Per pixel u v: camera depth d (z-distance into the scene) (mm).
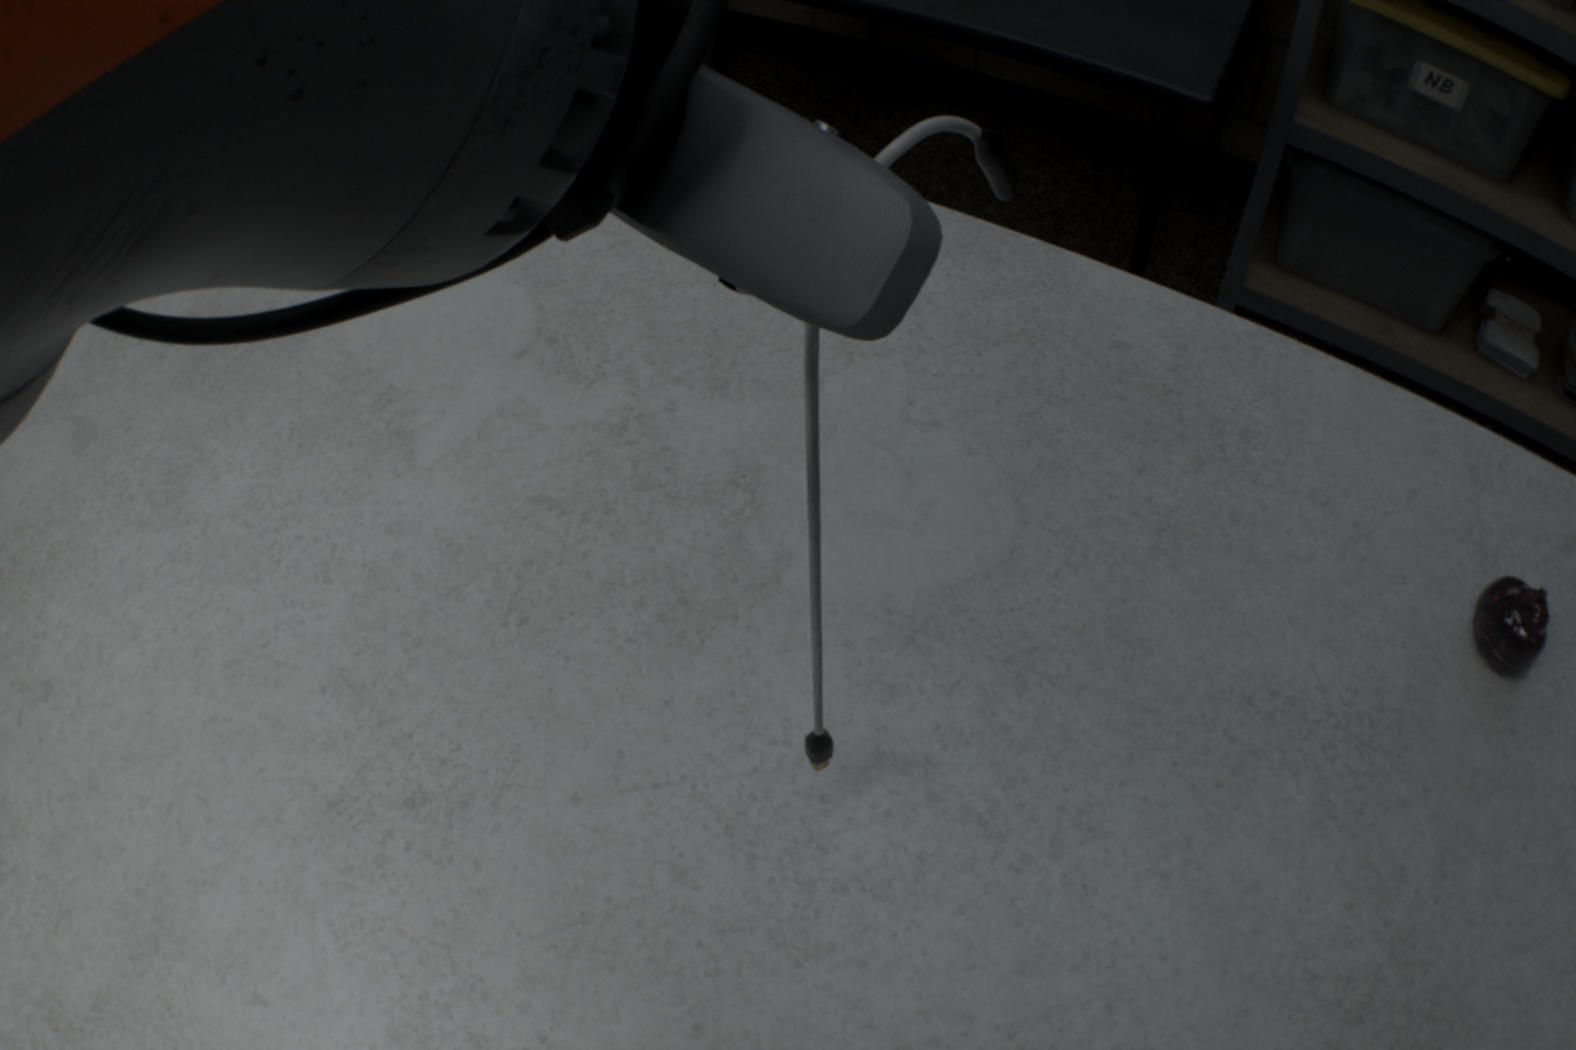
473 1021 578
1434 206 1538
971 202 2202
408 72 145
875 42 2269
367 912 615
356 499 790
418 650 717
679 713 687
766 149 223
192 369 879
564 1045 571
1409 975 564
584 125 186
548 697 695
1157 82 1198
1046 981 585
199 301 931
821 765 632
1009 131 2346
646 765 668
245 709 693
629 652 712
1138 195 2215
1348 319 1837
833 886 622
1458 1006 548
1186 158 2206
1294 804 635
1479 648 679
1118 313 874
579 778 664
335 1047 566
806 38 2460
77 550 773
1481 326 1806
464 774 666
